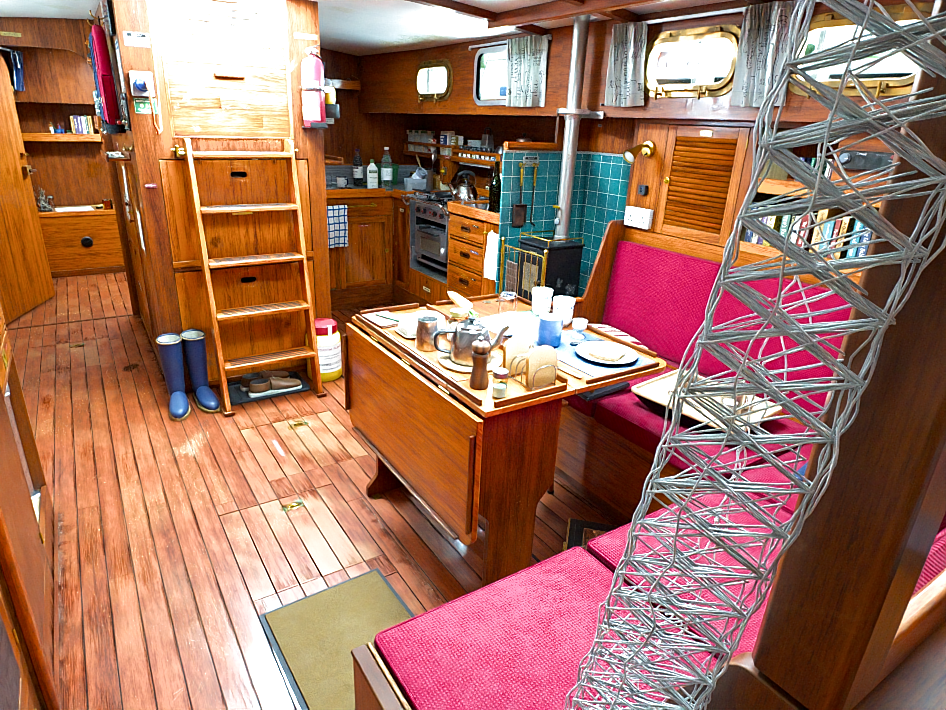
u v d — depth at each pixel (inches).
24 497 65.59
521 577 53.66
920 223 9.58
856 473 11.80
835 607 12.61
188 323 121.28
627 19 96.40
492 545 67.59
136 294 170.97
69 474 95.93
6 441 61.73
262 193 120.76
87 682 61.02
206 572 76.68
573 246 113.86
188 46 106.02
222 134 113.67
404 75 164.15
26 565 59.26
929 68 8.99
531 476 67.29
